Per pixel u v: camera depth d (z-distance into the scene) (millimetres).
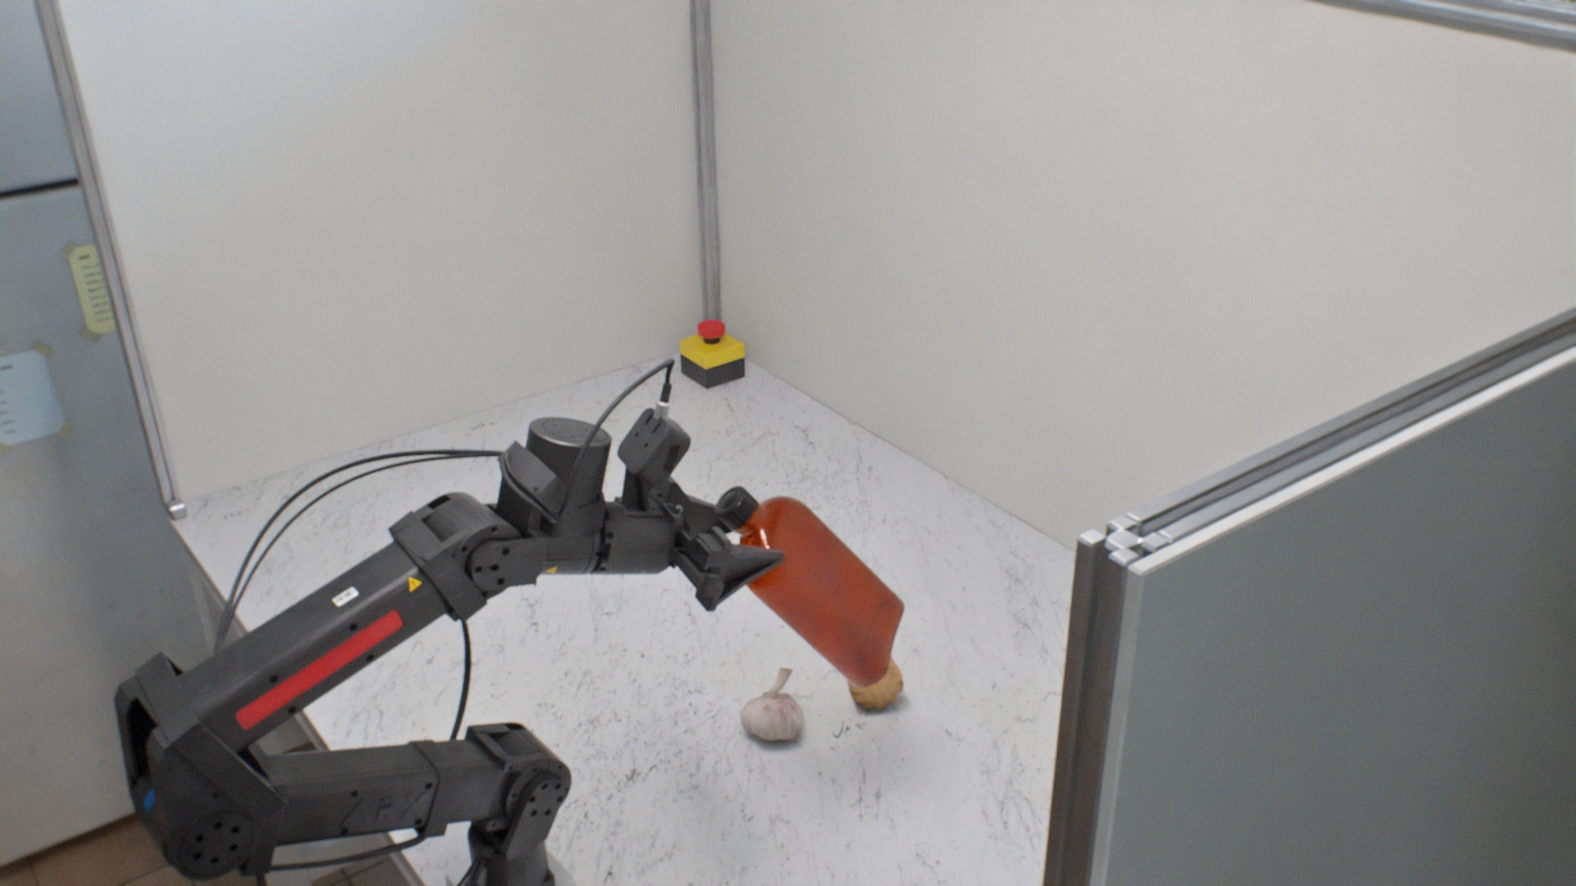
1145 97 1387
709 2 1936
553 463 1042
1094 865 459
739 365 2061
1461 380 515
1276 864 534
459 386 1953
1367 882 597
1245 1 1266
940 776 1332
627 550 1095
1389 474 469
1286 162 1280
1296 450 465
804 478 1819
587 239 1986
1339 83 1216
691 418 1966
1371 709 532
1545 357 523
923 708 1419
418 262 1847
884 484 1804
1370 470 460
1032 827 1273
